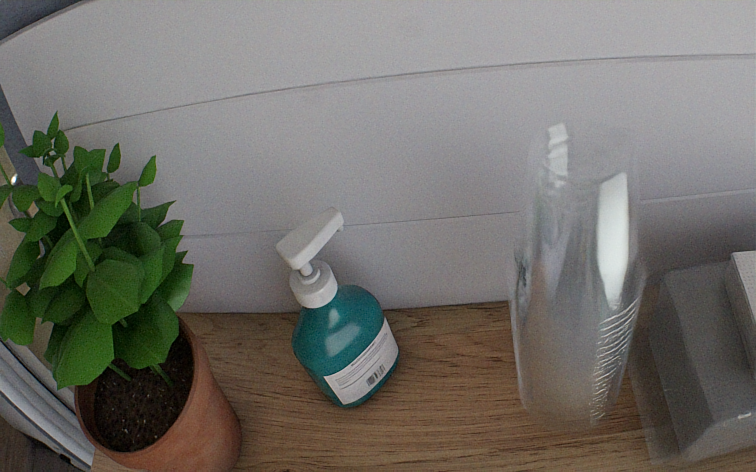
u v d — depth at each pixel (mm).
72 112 288
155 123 309
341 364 346
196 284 423
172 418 275
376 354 377
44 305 221
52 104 279
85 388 267
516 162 370
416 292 453
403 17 291
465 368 418
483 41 308
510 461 355
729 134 374
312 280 318
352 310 351
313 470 340
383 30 295
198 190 353
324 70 306
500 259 435
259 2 270
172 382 294
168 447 246
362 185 369
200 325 438
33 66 254
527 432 374
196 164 337
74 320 225
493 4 293
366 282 438
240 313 453
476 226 407
